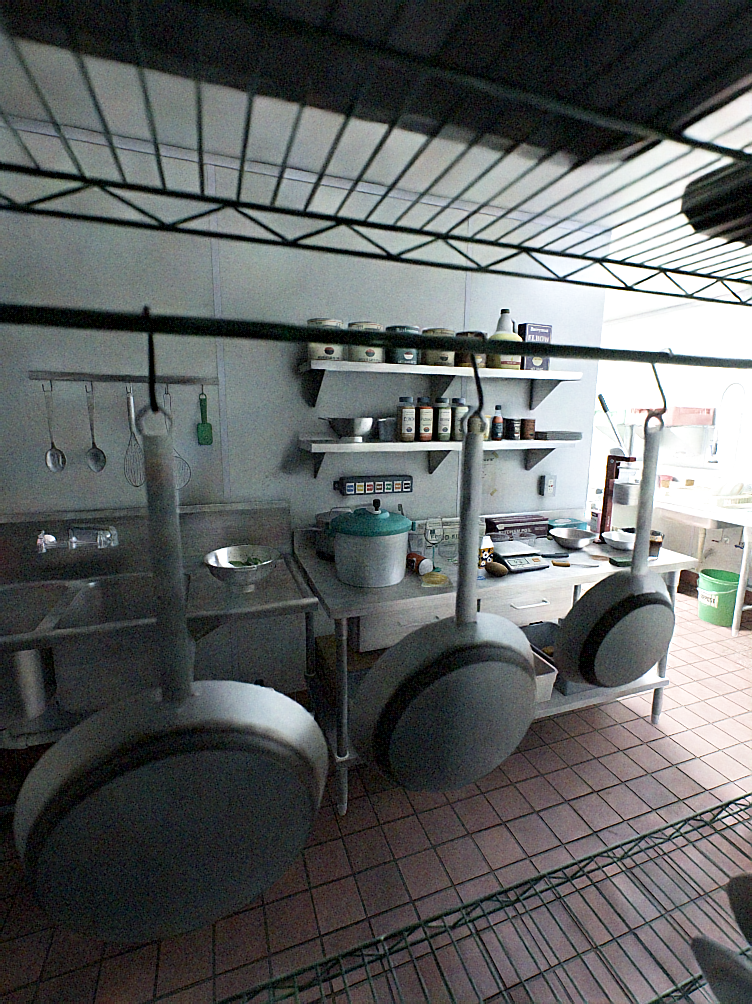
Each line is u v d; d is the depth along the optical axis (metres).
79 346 1.852
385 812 1.853
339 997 1.268
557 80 0.292
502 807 1.883
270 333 0.404
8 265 1.734
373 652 2.202
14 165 0.326
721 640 3.312
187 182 1.880
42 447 1.868
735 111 1.595
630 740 2.280
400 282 2.248
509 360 2.260
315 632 2.414
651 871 1.628
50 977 1.309
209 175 1.900
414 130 0.283
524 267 2.460
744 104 1.559
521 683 0.552
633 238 2.741
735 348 3.928
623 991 1.291
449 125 0.278
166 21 0.223
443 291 2.330
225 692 0.461
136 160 1.811
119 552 1.982
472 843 1.724
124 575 2.000
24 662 1.467
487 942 1.403
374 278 2.202
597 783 2.012
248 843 0.477
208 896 0.484
